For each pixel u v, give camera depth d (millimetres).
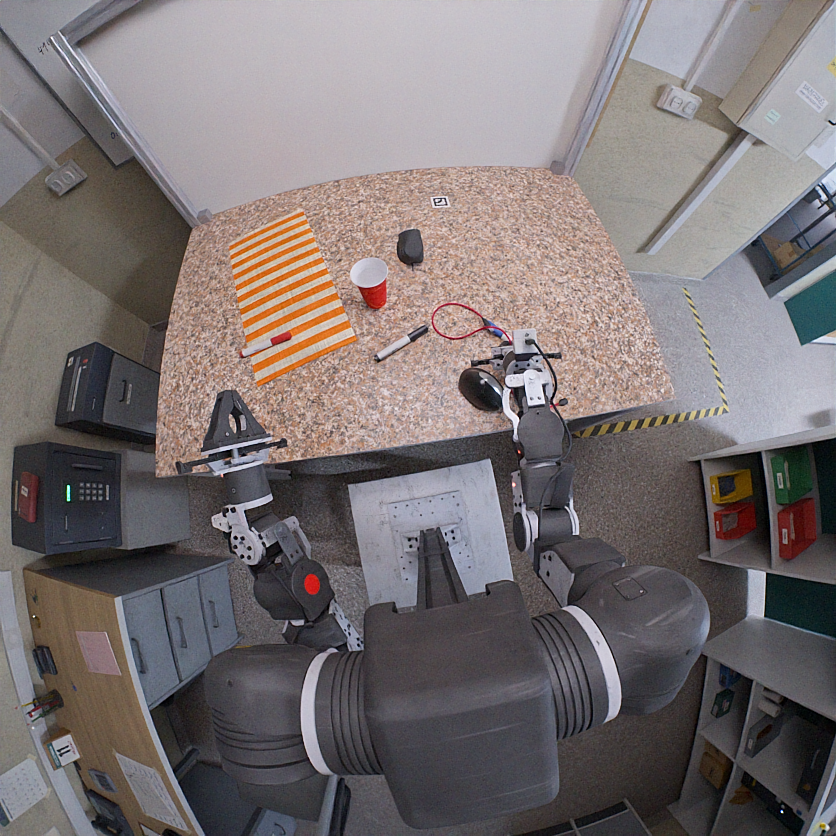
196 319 680
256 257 718
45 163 382
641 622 145
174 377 644
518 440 410
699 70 370
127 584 700
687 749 894
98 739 398
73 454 728
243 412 353
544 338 655
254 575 343
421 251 658
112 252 874
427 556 563
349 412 619
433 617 212
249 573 1247
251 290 693
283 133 588
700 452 1355
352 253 713
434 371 637
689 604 141
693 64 366
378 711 112
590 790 891
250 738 120
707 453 1328
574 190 782
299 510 1319
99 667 479
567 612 186
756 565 844
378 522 861
